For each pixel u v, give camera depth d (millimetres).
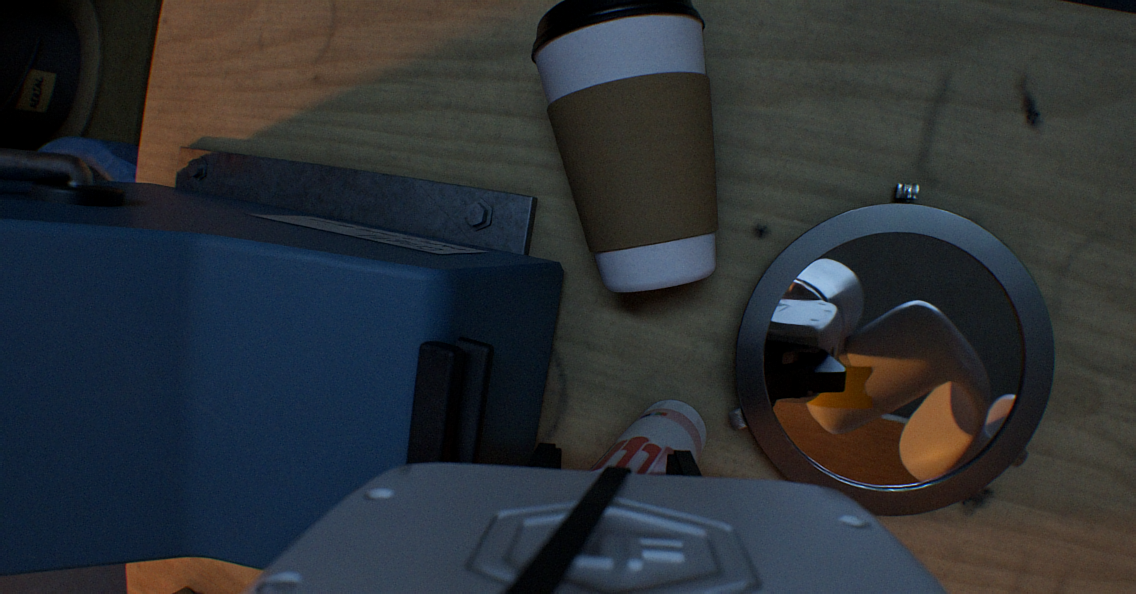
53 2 858
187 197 301
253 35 340
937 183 223
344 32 315
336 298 183
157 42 373
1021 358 203
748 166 249
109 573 697
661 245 216
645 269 219
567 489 111
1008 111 211
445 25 293
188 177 359
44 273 152
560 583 58
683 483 117
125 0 795
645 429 224
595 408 282
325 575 74
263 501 192
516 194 281
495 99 287
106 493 173
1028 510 218
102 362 167
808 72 237
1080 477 210
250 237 189
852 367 226
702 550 86
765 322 234
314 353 185
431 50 297
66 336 159
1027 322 199
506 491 109
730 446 261
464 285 195
